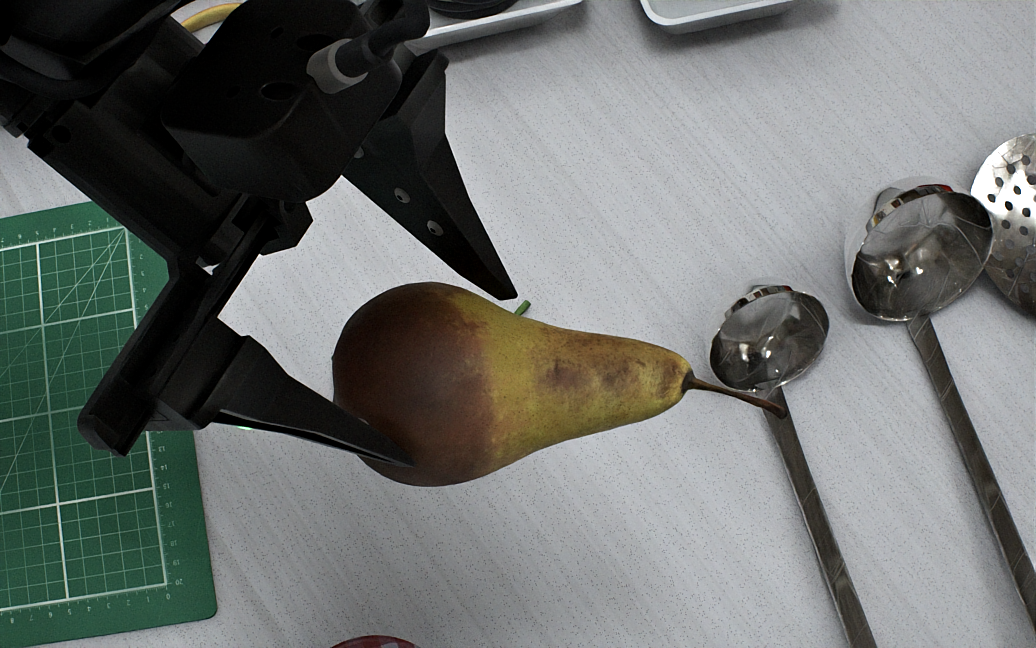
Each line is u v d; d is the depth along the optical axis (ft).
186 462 2.513
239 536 2.469
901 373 2.602
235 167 1.263
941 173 2.775
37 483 2.493
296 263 2.681
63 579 2.423
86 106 1.387
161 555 2.444
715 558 2.461
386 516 2.487
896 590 2.437
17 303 2.635
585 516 2.490
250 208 1.512
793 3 2.819
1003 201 2.711
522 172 2.763
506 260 2.687
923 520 2.489
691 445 2.544
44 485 2.491
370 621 2.412
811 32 2.907
